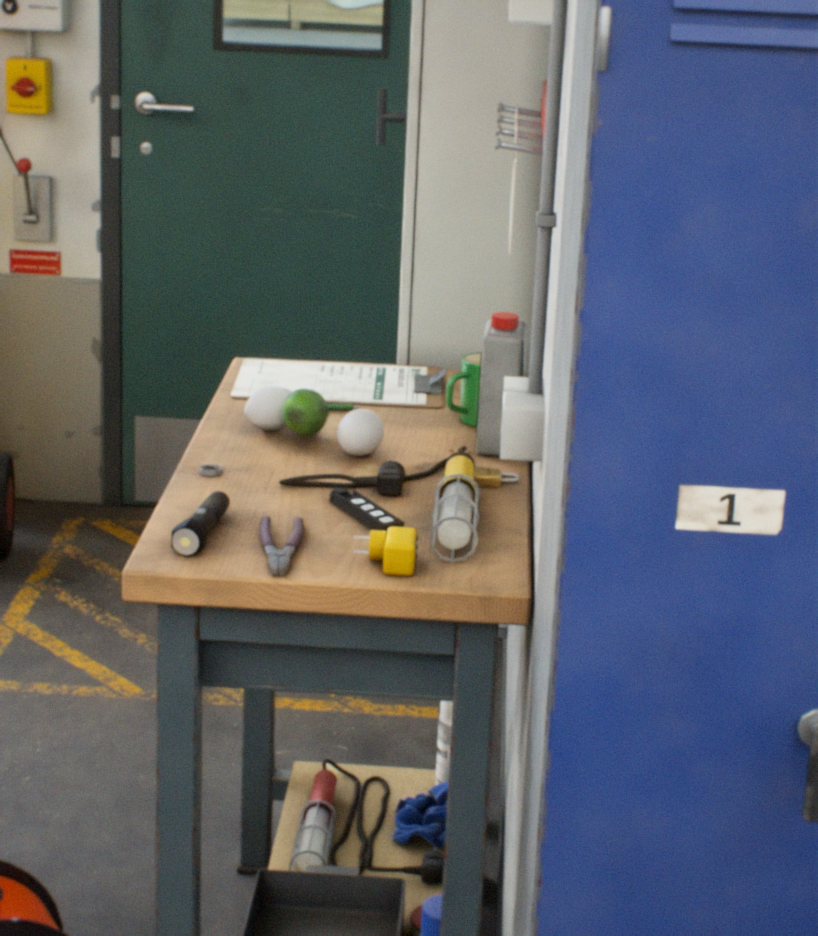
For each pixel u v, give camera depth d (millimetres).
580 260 1663
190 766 2429
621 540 1718
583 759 1785
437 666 2426
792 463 1688
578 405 1682
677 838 1805
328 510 2544
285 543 2424
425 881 3027
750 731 1768
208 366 5028
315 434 2848
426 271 3194
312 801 3149
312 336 4988
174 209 4905
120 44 4795
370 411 2754
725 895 1821
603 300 1652
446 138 3126
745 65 1586
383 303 4952
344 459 2745
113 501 5152
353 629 2366
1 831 3525
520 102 3102
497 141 2655
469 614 2309
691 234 1631
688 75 1591
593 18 1637
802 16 1571
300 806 3248
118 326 5003
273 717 3358
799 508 1700
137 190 4895
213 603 2322
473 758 2405
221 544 2411
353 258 4920
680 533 1713
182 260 4945
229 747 3875
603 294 1651
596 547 1721
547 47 3073
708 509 1704
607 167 1617
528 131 3115
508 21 3064
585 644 1750
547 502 2080
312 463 2722
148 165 4874
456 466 2584
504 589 2311
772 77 1588
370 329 4974
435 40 3079
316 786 3221
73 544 4882
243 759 3360
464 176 3143
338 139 4829
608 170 1618
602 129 1608
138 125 4845
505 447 2360
